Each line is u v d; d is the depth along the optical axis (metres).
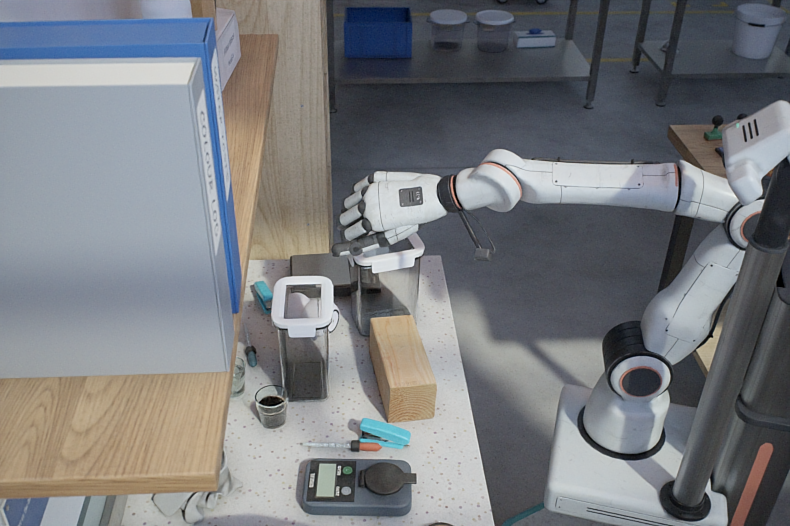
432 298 1.863
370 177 1.436
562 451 1.600
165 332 0.790
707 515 1.476
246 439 1.506
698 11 6.455
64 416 0.770
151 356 0.806
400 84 5.192
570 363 3.049
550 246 3.692
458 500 1.398
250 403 1.582
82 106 0.657
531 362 3.051
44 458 0.728
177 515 1.365
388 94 5.061
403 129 4.660
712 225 3.853
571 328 3.217
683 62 5.005
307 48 1.840
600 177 1.331
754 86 5.230
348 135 4.590
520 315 3.280
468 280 3.472
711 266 1.382
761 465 1.466
